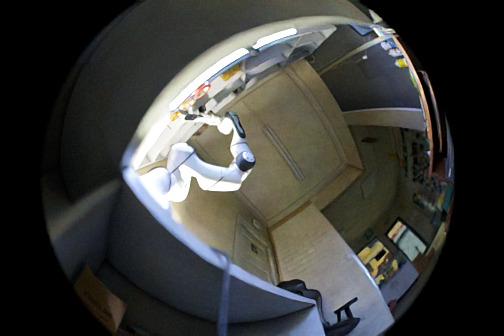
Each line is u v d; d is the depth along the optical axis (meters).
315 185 2.459
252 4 0.058
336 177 2.292
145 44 0.071
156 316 0.240
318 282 1.053
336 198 1.954
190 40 0.084
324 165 2.329
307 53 0.995
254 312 0.312
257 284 0.225
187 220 0.998
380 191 2.611
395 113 0.562
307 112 2.012
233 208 1.945
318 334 0.173
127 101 0.102
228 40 0.089
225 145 2.188
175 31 0.073
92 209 0.076
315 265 1.288
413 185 1.603
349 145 1.831
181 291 0.246
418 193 1.294
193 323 0.346
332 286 0.884
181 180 0.471
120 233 0.176
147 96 0.105
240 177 0.615
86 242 0.071
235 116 0.808
